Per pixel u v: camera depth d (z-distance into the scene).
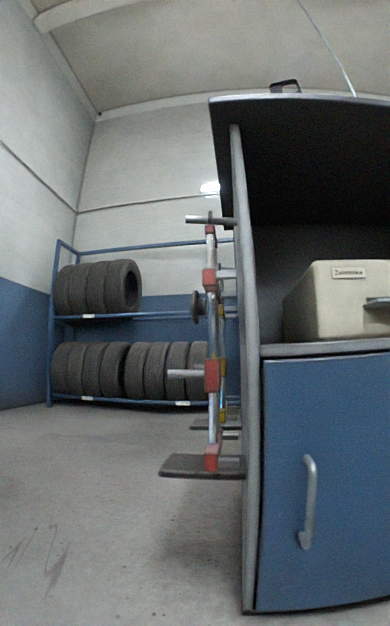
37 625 0.252
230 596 0.377
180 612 0.336
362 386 0.365
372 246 0.897
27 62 2.021
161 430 1.781
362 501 0.328
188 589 0.403
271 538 0.339
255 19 2.274
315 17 2.119
